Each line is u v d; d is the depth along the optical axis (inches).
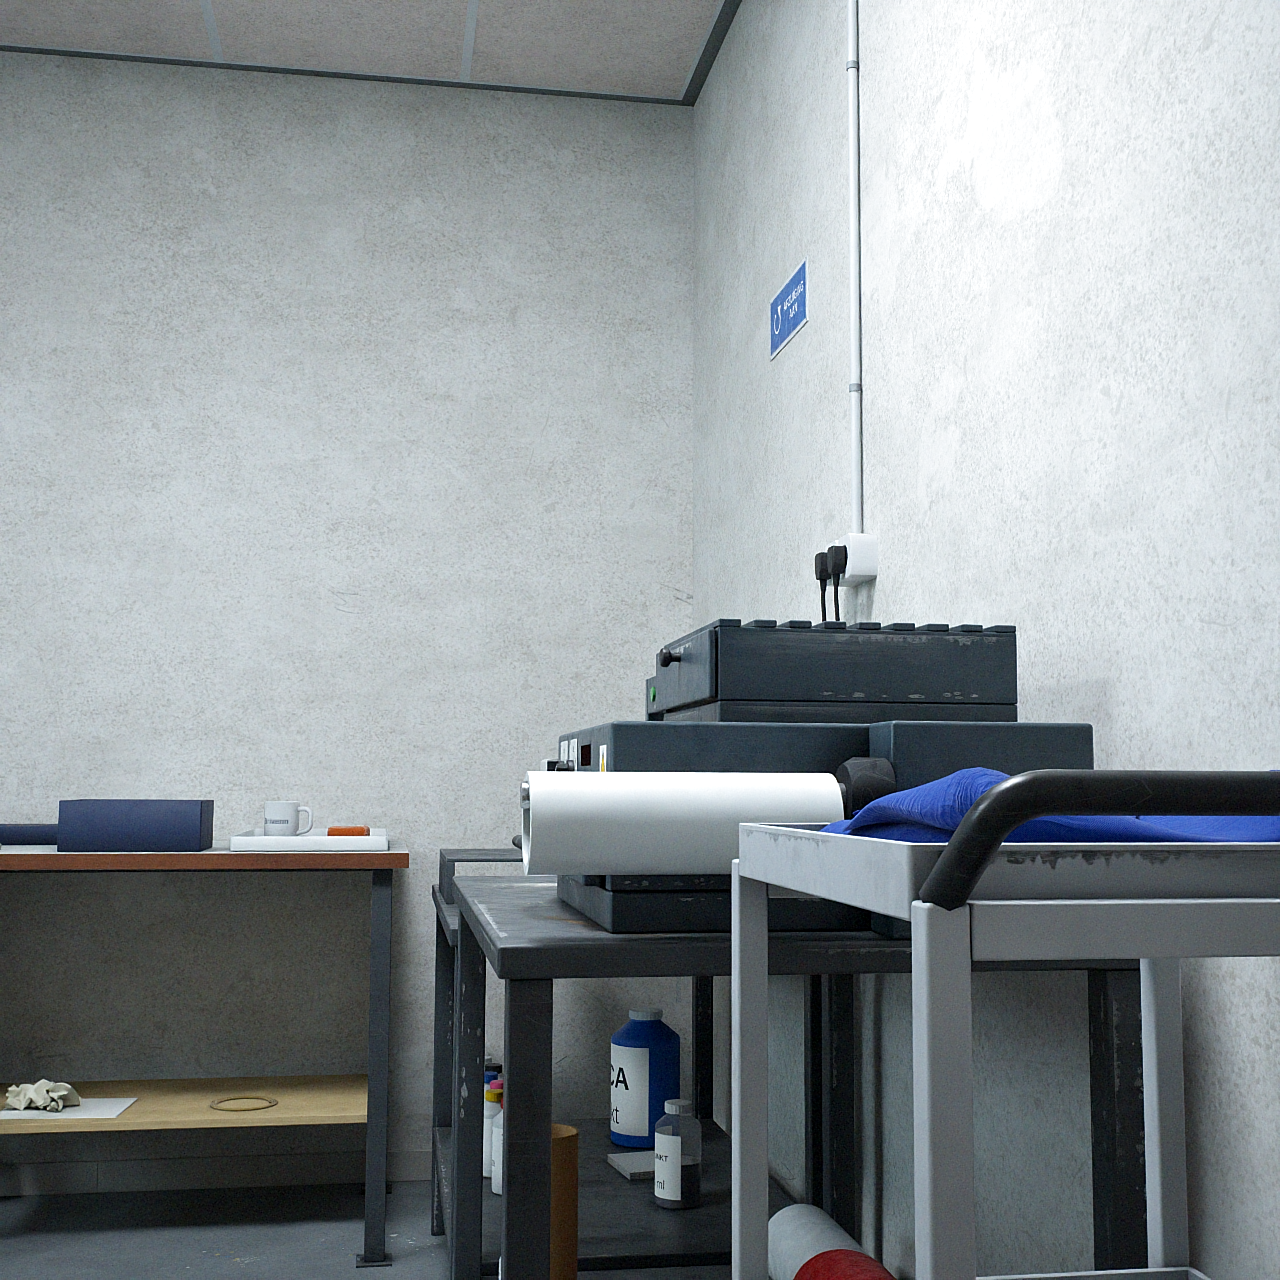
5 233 141.26
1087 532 64.48
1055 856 32.12
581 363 149.23
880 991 90.09
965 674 61.01
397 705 143.08
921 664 60.74
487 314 148.14
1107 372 62.98
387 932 117.18
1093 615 63.77
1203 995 54.58
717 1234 94.16
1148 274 59.71
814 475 106.64
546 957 51.33
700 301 148.25
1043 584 68.73
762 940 46.83
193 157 144.84
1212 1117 53.81
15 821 136.45
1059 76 68.19
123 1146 135.34
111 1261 115.13
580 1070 142.65
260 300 144.59
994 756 54.66
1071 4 67.12
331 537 143.56
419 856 142.07
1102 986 55.23
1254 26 52.63
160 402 142.13
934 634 60.95
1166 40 58.69
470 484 146.25
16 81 142.76
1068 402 66.57
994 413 74.78
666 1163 99.94
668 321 151.13
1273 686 50.66
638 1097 116.22
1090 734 55.36
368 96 148.25
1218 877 32.71
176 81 145.27
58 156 142.74
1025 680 70.46
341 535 143.73
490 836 143.34
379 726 142.61
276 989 138.80
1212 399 54.83
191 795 139.20
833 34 104.26
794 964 52.72
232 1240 120.54
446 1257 116.54
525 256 149.33
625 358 150.03
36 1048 134.92
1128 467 61.00
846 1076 88.95
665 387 150.42
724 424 136.23
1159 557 58.38
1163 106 58.81
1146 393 59.66
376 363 145.86
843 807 54.03
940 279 82.64
